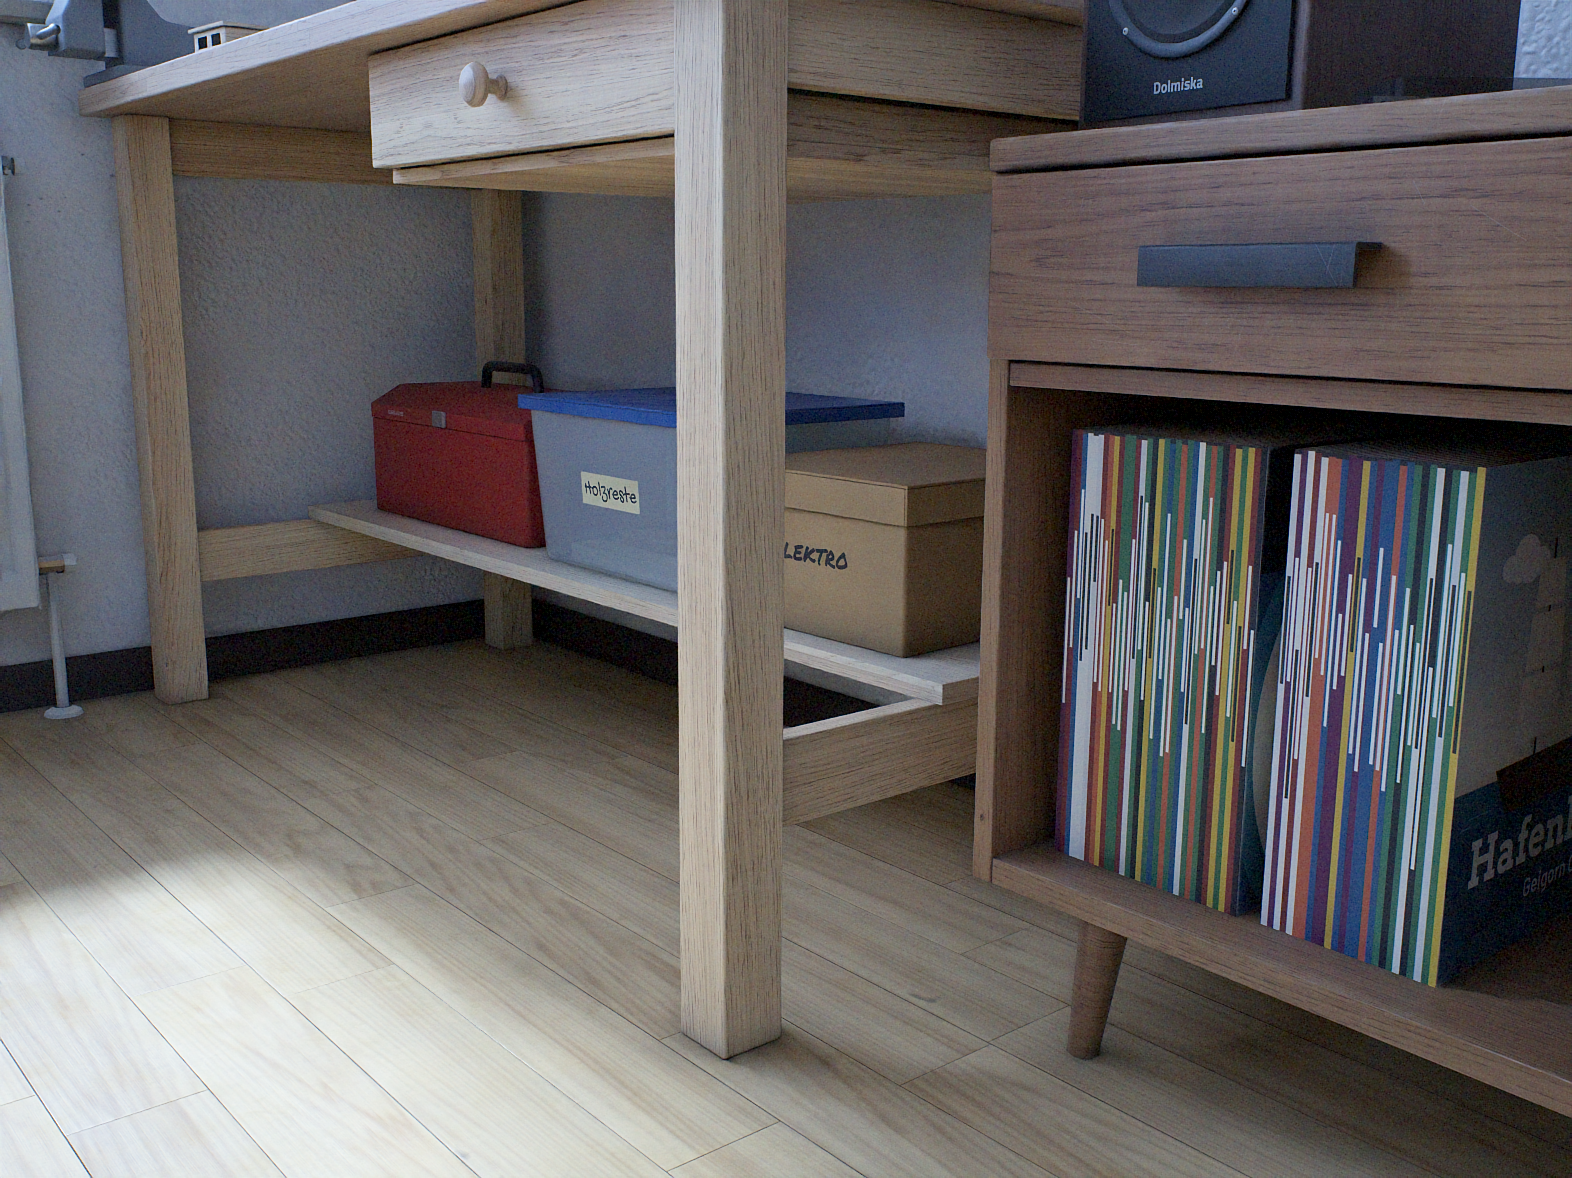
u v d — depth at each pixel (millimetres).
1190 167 893
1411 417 1177
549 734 1923
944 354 1693
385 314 2273
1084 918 1050
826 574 1358
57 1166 978
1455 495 864
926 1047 1138
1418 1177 976
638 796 1692
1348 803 939
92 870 1469
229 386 2140
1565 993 903
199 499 2138
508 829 1587
